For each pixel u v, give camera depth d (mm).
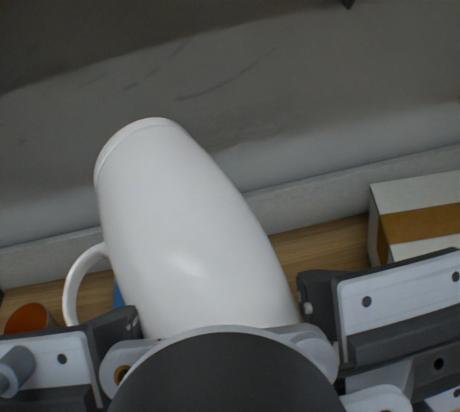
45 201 649
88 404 103
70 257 693
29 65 522
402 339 102
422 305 110
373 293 109
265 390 60
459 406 112
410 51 547
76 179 630
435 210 488
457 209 480
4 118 562
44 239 683
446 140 635
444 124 618
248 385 61
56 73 533
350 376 100
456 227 461
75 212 666
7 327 560
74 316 229
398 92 583
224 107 581
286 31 525
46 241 677
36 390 107
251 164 638
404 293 109
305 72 559
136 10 497
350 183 645
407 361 99
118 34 512
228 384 61
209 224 177
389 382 92
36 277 716
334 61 552
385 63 556
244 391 59
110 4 489
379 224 506
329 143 626
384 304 109
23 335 114
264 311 161
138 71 542
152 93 562
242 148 621
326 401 65
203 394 58
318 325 161
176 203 183
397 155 646
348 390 94
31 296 706
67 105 561
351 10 512
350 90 578
